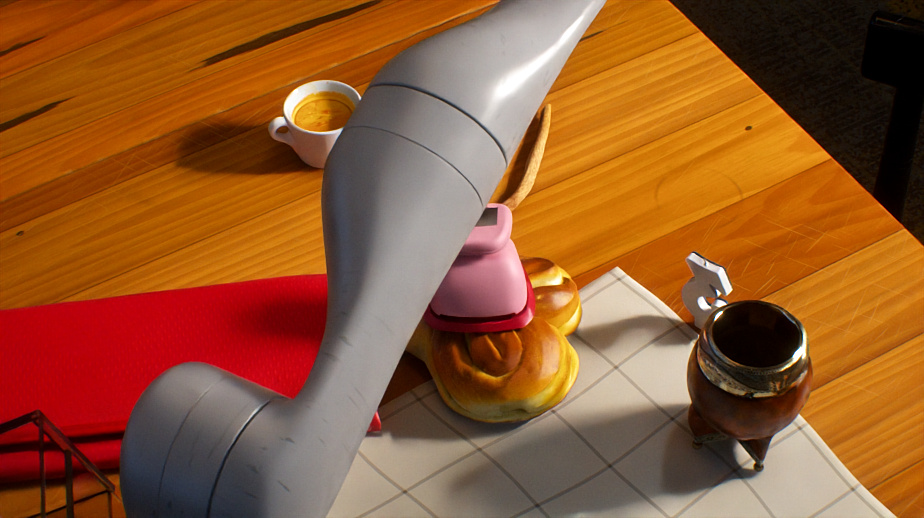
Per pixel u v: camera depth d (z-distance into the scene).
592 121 1.650
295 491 1.001
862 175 2.650
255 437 0.999
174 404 1.015
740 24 2.865
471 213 1.089
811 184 1.597
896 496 1.383
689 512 1.376
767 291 1.518
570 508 1.380
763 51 2.824
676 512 1.376
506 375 1.403
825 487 1.388
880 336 1.485
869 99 2.753
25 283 1.532
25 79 1.696
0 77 1.698
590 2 1.155
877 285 1.521
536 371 1.405
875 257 1.541
